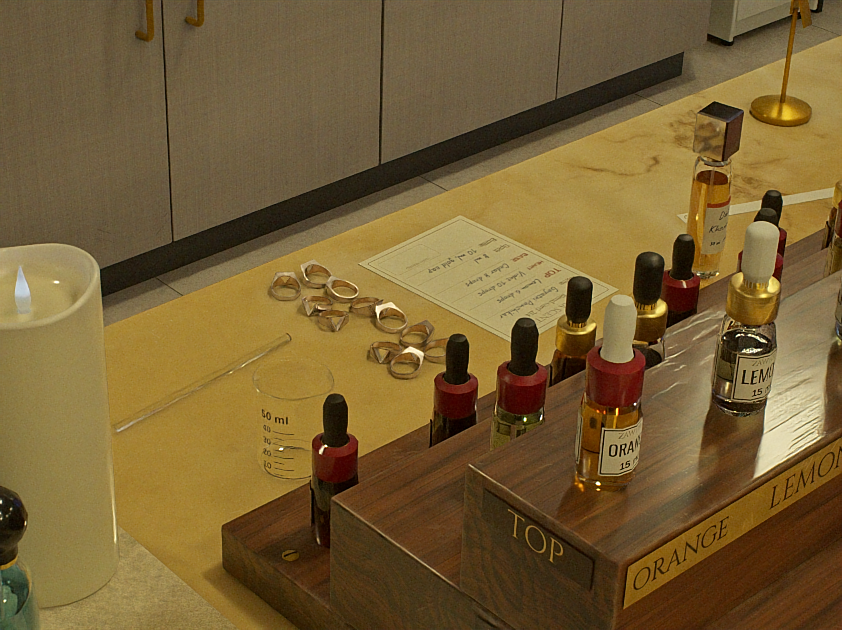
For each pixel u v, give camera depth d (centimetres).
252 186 306.1
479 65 332.6
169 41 281.5
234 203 304.8
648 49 365.2
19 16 261.1
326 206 328.7
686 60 393.2
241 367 115.4
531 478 77.5
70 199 280.8
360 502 87.2
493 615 80.6
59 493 91.2
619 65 360.9
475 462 78.3
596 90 368.6
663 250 130.1
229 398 112.4
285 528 96.6
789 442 80.3
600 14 350.4
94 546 94.3
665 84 382.0
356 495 87.7
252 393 112.9
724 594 80.0
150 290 303.6
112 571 96.7
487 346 118.4
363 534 86.3
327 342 118.2
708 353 86.4
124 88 279.2
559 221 133.4
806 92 154.5
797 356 86.4
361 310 120.8
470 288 124.6
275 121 303.6
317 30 301.7
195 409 111.2
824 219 134.8
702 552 76.9
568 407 94.7
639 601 75.0
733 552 78.9
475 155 350.6
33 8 262.2
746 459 79.1
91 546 94.1
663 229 132.8
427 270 126.5
